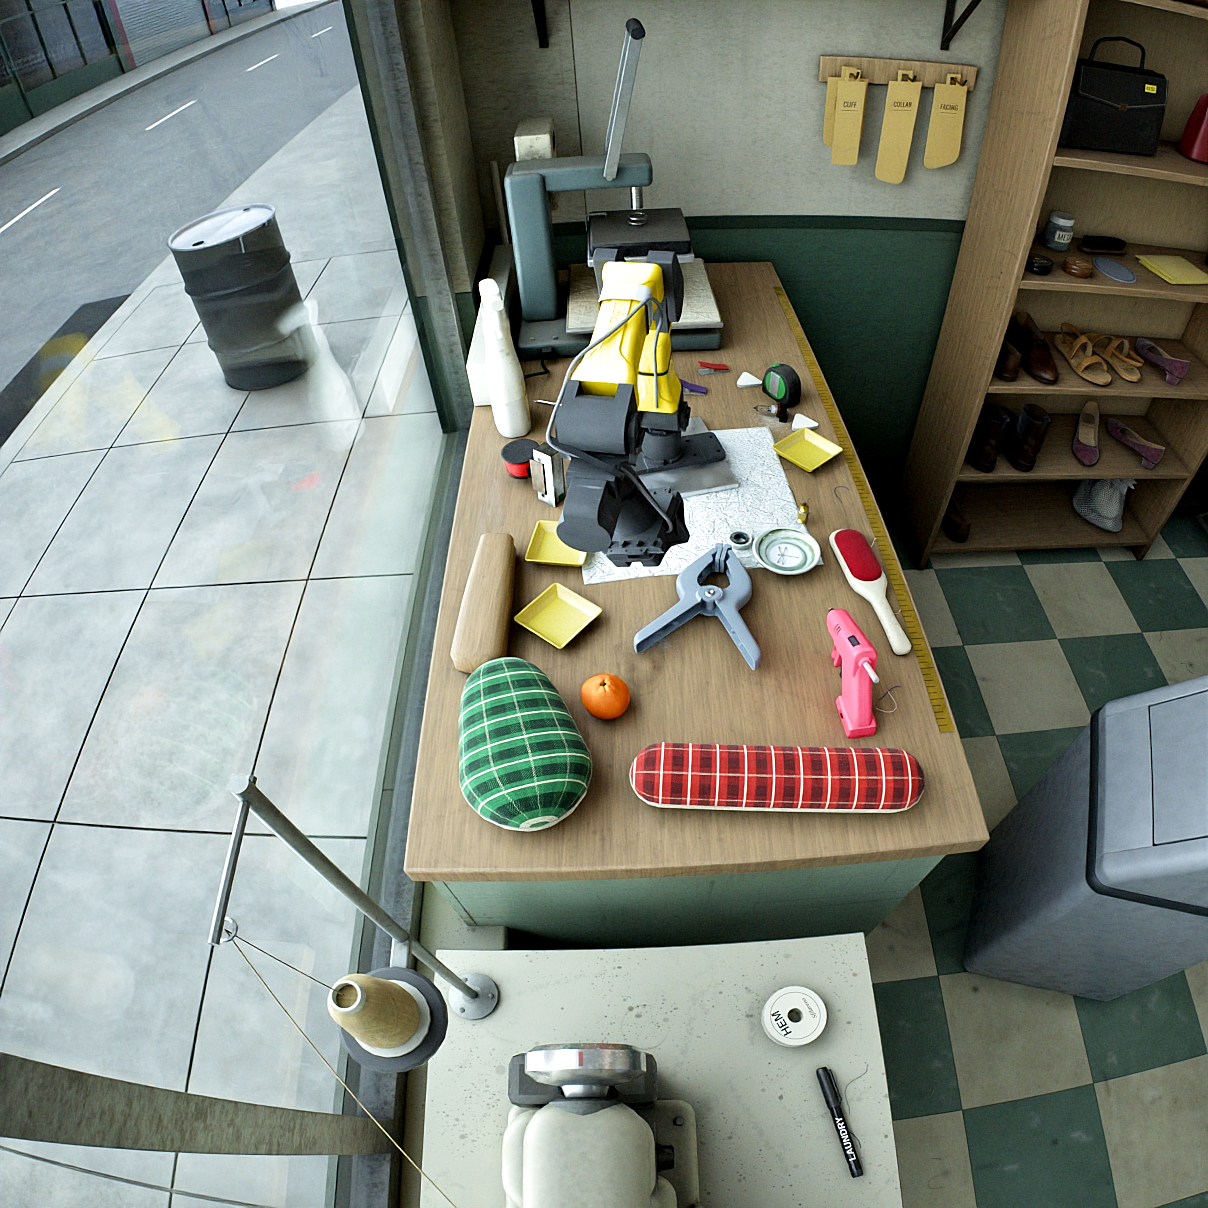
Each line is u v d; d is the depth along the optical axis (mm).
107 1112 346
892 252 1739
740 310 1587
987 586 2172
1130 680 1905
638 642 968
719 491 1194
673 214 1431
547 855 818
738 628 965
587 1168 485
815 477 1205
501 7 1297
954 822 803
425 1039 538
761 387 1382
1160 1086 1212
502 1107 749
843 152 1491
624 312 779
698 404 1355
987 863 1537
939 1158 1201
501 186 1620
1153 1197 1061
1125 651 1972
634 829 832
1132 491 2195
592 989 839
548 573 1100
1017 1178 1147
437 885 881
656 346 896
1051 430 2043
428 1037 539
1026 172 1328
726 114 1485
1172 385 1695
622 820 841
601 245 1349
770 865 807
